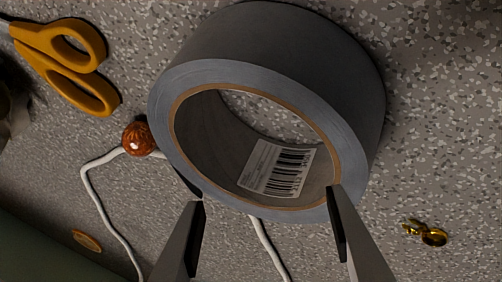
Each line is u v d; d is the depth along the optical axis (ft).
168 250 0.416
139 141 0.935
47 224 1.980
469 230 0.837
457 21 0.533
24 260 2.069
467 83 0.597
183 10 0.703
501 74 0.560
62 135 1.208
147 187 1.233
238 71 0.549
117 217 1.506
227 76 0.563
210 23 0.642
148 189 1.240
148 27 0.762
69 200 1.587
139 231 1.521
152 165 1.126
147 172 1.165
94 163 1.214
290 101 0.554
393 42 0.600
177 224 0.459
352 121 0.554
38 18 0.856
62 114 1.118
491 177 0.709
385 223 0.929
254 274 1.410
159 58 0.812
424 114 0.672
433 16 0.544
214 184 0.776
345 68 0.579
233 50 0.552
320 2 0.599
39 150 1.359
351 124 0.550
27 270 2.044
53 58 0.899
